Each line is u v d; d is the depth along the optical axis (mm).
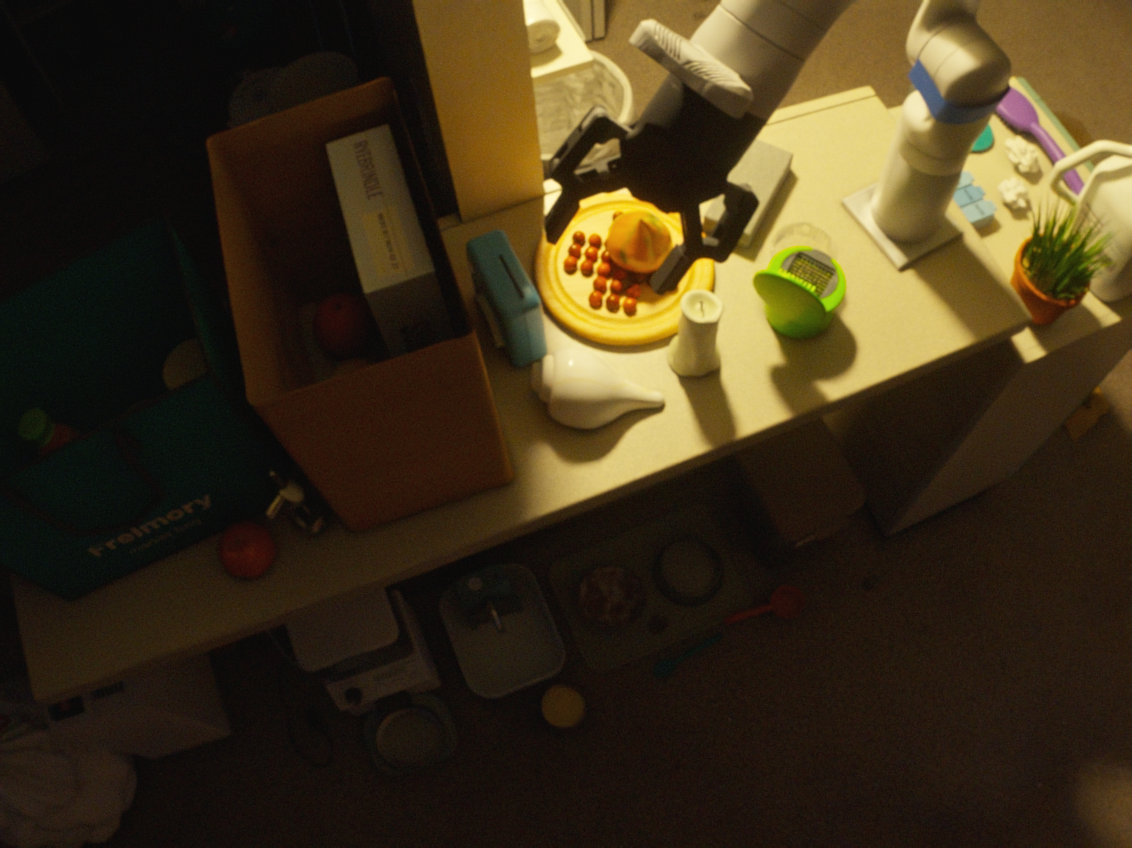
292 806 1777
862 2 2615
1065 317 1226
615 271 1130
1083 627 1841
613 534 1987
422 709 1845
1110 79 2486
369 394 787
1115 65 2513
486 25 923
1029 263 1165
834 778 1757
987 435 1479
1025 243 1181
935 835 1691
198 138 2431
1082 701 1775
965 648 1845
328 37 1517
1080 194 1187
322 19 1538
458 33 919
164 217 860
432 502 1035
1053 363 1264
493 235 1040
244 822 1763
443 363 784
